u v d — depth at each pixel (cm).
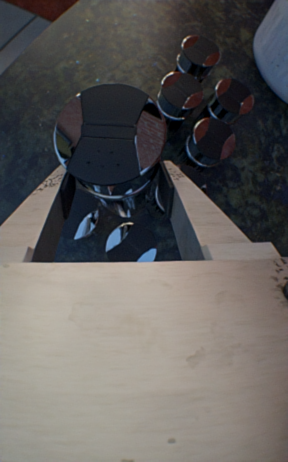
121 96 11.7
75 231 26.6
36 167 37.9
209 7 43.0
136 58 40.6
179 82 28.8
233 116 30.1
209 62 29.4
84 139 11.6
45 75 39.0
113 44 40.4
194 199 10.6
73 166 11.5
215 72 41.8
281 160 41.9
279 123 42.4
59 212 11.5
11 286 5.0
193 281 5.2
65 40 39.7
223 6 43.4
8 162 37.6
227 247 7.5
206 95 41.3
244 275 5.3
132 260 26.9
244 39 43.2
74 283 5.1
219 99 29.1
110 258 26.7
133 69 40.4
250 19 43.8
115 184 11.4
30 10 116.3
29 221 9.1
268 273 5.3
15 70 38.6
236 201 40.5
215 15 43.0
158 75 40.7
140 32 41.1
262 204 40.9
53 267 5.5
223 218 9.4
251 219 40.5
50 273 5.4
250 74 42.6
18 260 7.0
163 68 40.9
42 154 38.1
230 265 5.6
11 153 37.7
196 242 8.5
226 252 7.3
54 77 39.1
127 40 40.7
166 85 28.6
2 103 38.0
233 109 29.2
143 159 11.3
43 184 11.7
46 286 5.1
